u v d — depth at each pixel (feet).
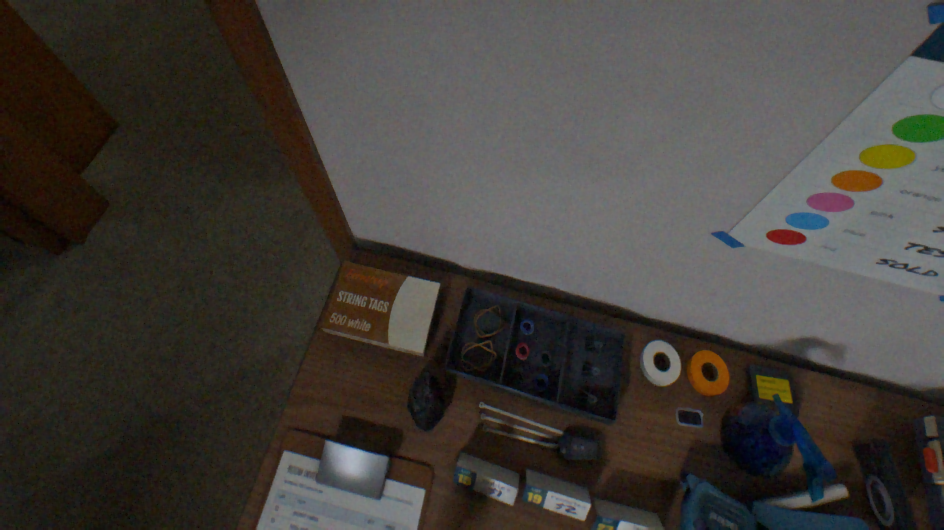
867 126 1.538
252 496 2.588
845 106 1.508
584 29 1.534
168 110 6.682
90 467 4.493
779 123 1.628
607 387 2.902
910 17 1.246
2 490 4.390
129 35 7.423
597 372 2.945
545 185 2.280
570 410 2.784
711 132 1.741
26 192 4.900
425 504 2.579
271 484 2.610
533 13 1.537
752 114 1.628
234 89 6.906
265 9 1.836
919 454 2.744
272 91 2.159
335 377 2.905
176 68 7.094
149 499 4.373
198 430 4.669
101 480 4.441
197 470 4.501
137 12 7.696
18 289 5.341
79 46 7.276
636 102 1.721
